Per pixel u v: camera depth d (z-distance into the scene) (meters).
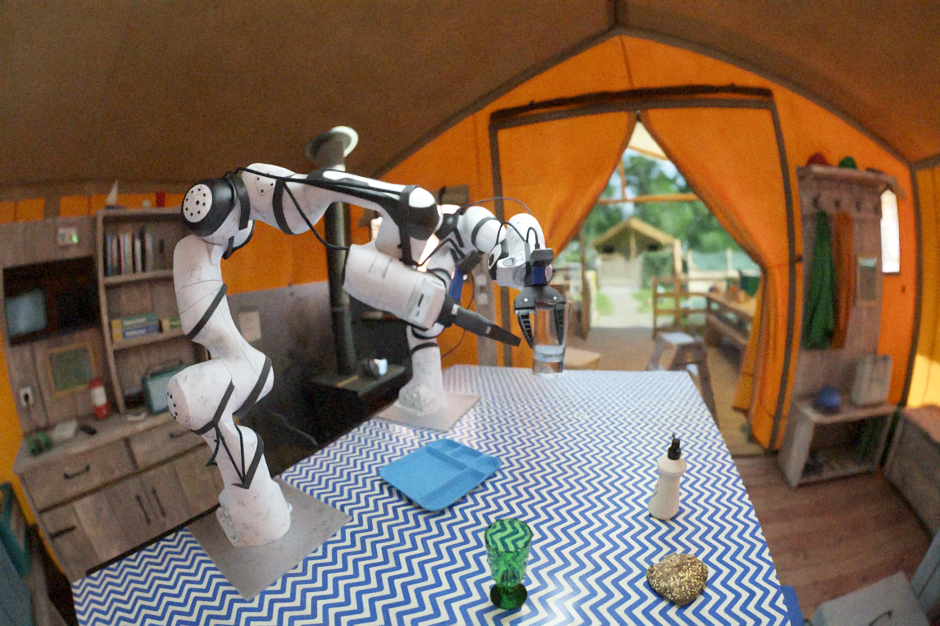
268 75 1.204
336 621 0.393
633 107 1.758
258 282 2.126
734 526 0.446
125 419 0.987
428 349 1.239
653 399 1.126
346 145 2.104
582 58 1.846
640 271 11.998
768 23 0.869
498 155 2.227
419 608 0.435
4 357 0.515
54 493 0.509
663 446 0.815
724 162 1.531
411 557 0.558
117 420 0.961
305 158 2.041
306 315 2.392
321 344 2.523
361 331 2.829
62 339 0.831
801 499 1.040
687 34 1.409
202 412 0.471
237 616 0.353
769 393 1.494
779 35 0.886
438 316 0.573
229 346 0.560
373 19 1.177
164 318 1.411
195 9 0.690
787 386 1.465
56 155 0.678
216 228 0.504
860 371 0.957
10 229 0.513
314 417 2.415
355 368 2.176
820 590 0.494
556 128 2.018
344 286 0.544
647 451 0.812
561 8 1.452
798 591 0.576
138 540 0.829
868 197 0.899
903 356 0.851
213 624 0.317
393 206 0.534
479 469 0.860
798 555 0.741
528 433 1.035
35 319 0.645
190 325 0.504
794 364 1.432
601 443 0.906
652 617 0.335
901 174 0.719
